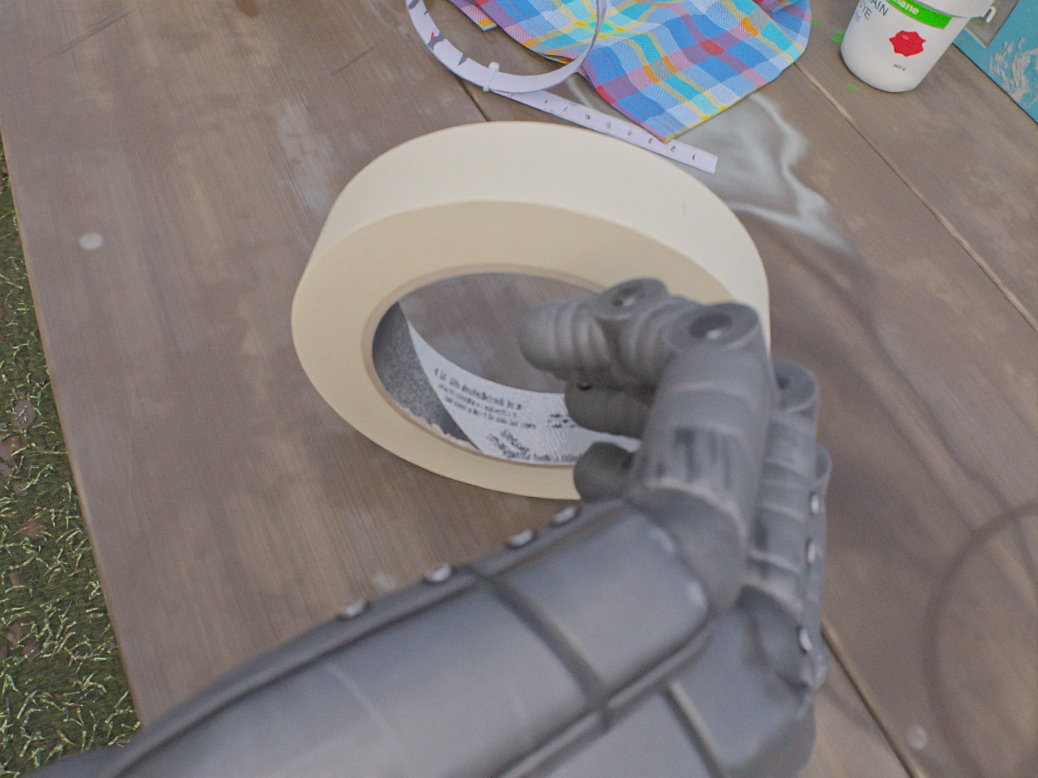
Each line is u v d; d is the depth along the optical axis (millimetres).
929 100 433
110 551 213
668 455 91
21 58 310
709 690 84
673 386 103
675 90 378
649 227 156
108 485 223
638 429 166
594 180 158
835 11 467
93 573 967
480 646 73
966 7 370
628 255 160
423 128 331
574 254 162
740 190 352
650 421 101
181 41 333
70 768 74
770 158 370
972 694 241
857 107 411
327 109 327
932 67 455
